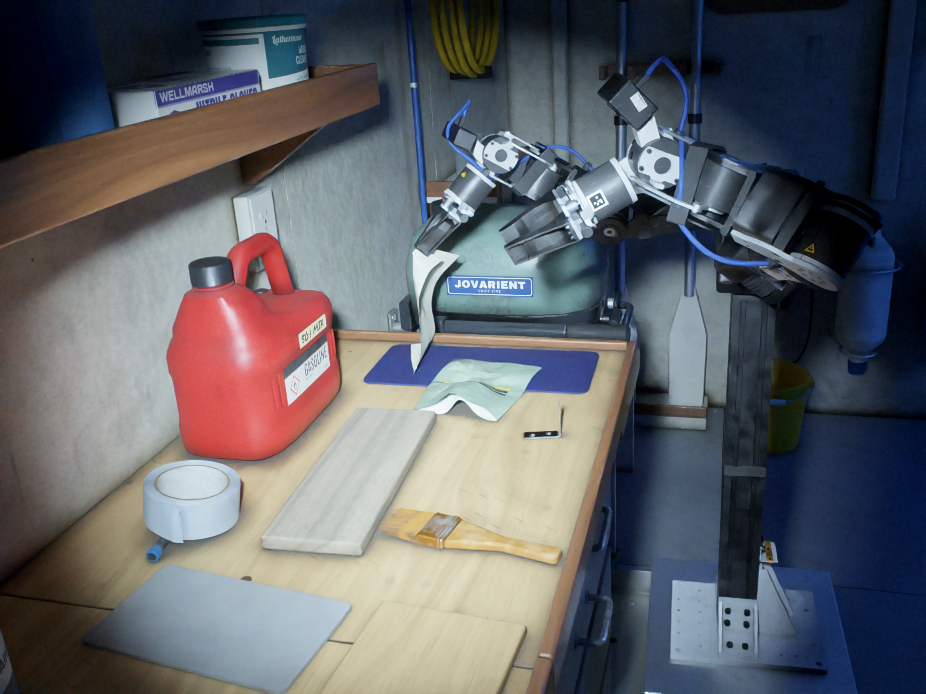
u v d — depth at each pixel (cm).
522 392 137.9
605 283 182.3
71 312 109.3
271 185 155.9
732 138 303.1
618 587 235.1
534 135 320.1
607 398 134.7
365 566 98.9
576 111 313.3
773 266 99.1
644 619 224.3
